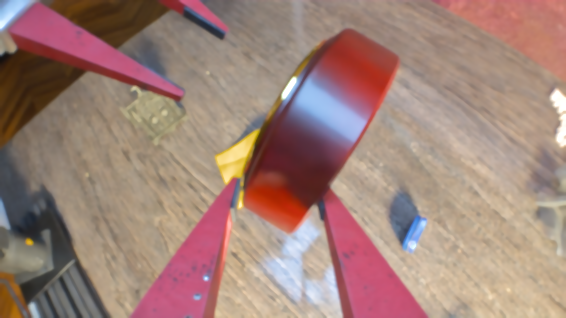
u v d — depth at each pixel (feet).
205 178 1.847
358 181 1.725
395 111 1.890
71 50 0.475
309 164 0.452
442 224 1.563
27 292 1.534
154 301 0.301
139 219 1.783
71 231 1.802
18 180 2.036
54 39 0.463
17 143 2.200
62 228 1.790
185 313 0.289
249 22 2.404
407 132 1.818
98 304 1.547
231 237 1.674
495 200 1.575
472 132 1.766
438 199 1.623
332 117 0.438
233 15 2.469
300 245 1.612
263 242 1.642
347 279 0.336
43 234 1.666
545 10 1.636
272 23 2.365
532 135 1.706
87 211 1.849
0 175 2.086
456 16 2.197
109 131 2.104
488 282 1.405
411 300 0.304
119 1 7.002
